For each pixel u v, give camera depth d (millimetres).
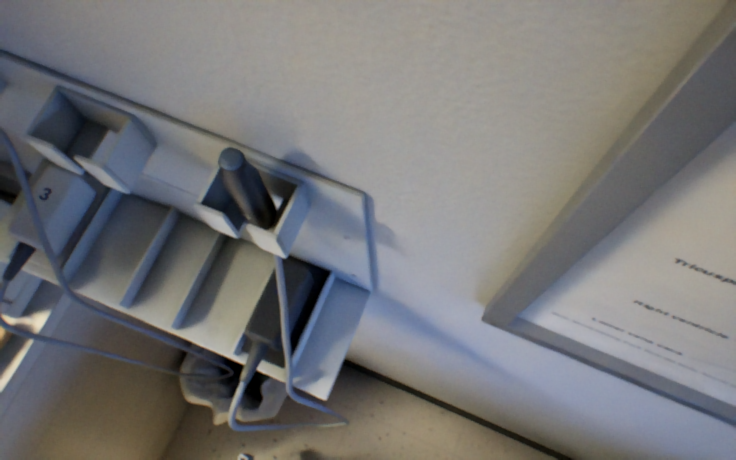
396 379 1697
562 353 574
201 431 1798
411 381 1576
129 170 497
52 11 379
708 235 296
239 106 394
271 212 479
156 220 757
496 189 352
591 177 283
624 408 773
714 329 402
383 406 1812
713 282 340
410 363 1248
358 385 1831
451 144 325
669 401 644
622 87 231
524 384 916
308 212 528
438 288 610
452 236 454
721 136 228
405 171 381
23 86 528
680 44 201
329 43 284
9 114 641
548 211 351
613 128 256
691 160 248
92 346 1161
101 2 341
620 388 682
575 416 992
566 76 237
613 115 248
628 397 707
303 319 697
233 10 292
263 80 346
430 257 525
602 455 1318
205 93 397
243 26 301
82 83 474
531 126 278
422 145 339
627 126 247
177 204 717
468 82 267
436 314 724
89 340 1142
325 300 724
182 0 303
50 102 480
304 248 660
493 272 493
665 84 212
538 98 257
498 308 521
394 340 1050
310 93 337
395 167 381
